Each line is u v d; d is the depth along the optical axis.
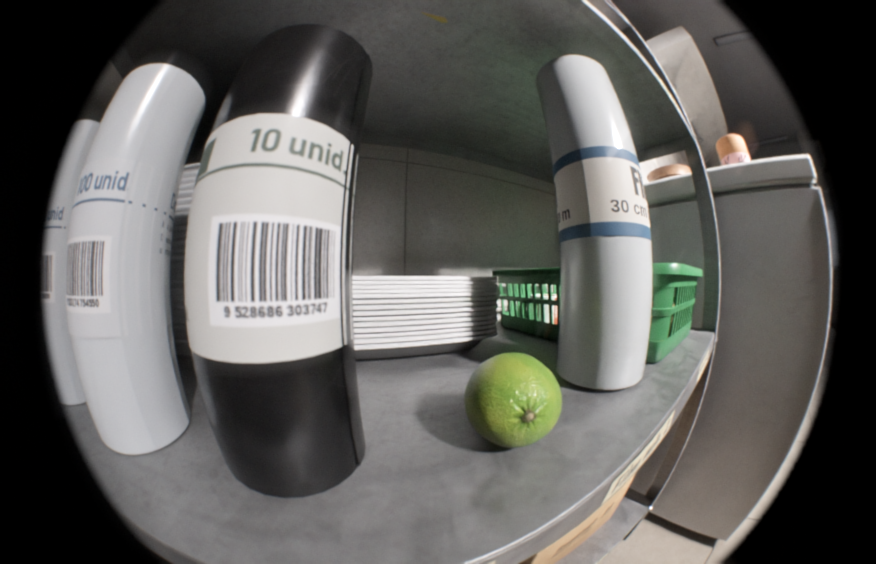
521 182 0.529
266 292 0.059
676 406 0.103
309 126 0.064
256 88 0.051
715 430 0.193
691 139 0.228
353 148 0.087
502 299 0.412
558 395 0.093
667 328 0.167
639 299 0.134
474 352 0.274
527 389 0.088
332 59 0.065
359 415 0.096
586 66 0.133
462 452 0.100
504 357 0.107
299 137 0.062
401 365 0.230
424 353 0.260
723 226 0.232
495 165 0.480
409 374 0.207
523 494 0.067
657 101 0.194
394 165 0.418
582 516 0.059
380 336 0.217
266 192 0.058
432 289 0.234
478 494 0.071
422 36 0.177
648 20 0.641
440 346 0.255
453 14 0.144
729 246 0.224
